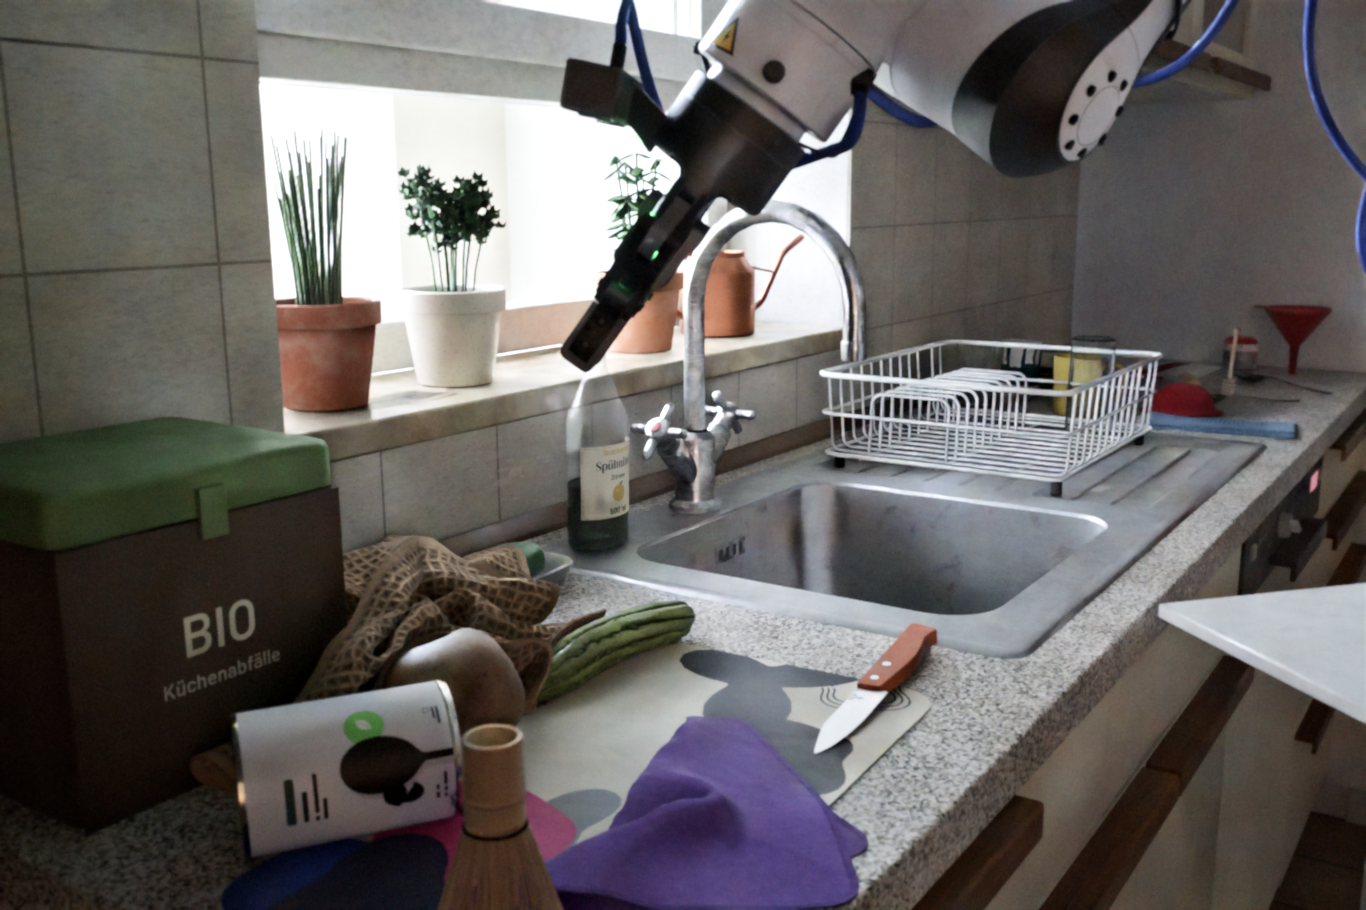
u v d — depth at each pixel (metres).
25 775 0.719
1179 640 1.279
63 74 0.857
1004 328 2.395
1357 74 2.361
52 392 0.874
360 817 0.664
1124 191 2.626
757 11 0.669
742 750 0.793
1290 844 2.211
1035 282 2.511
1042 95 0.675
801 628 1.024
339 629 0.830
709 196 0.692
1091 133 0.700
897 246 1.968
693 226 0.710
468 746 0.545
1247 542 1.517
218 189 0.965
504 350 1.554
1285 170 2.455
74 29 0.859
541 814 0.716
